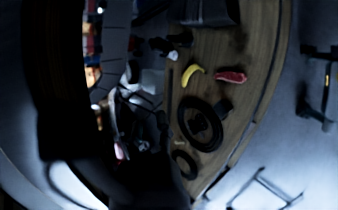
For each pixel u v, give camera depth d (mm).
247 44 333
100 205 124
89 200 107
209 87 523
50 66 164
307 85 498
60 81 229
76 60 460
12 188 67
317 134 438
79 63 476
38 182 57
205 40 477
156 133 2893
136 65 3032
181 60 638
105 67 618
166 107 874
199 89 577
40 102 53
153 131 3026
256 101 354
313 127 474
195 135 668
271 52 272
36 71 106
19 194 79
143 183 76
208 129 576
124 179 90
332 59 175
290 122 657
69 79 335
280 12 208
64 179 75
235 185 1197
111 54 612
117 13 517
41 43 115
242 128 418
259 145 925
